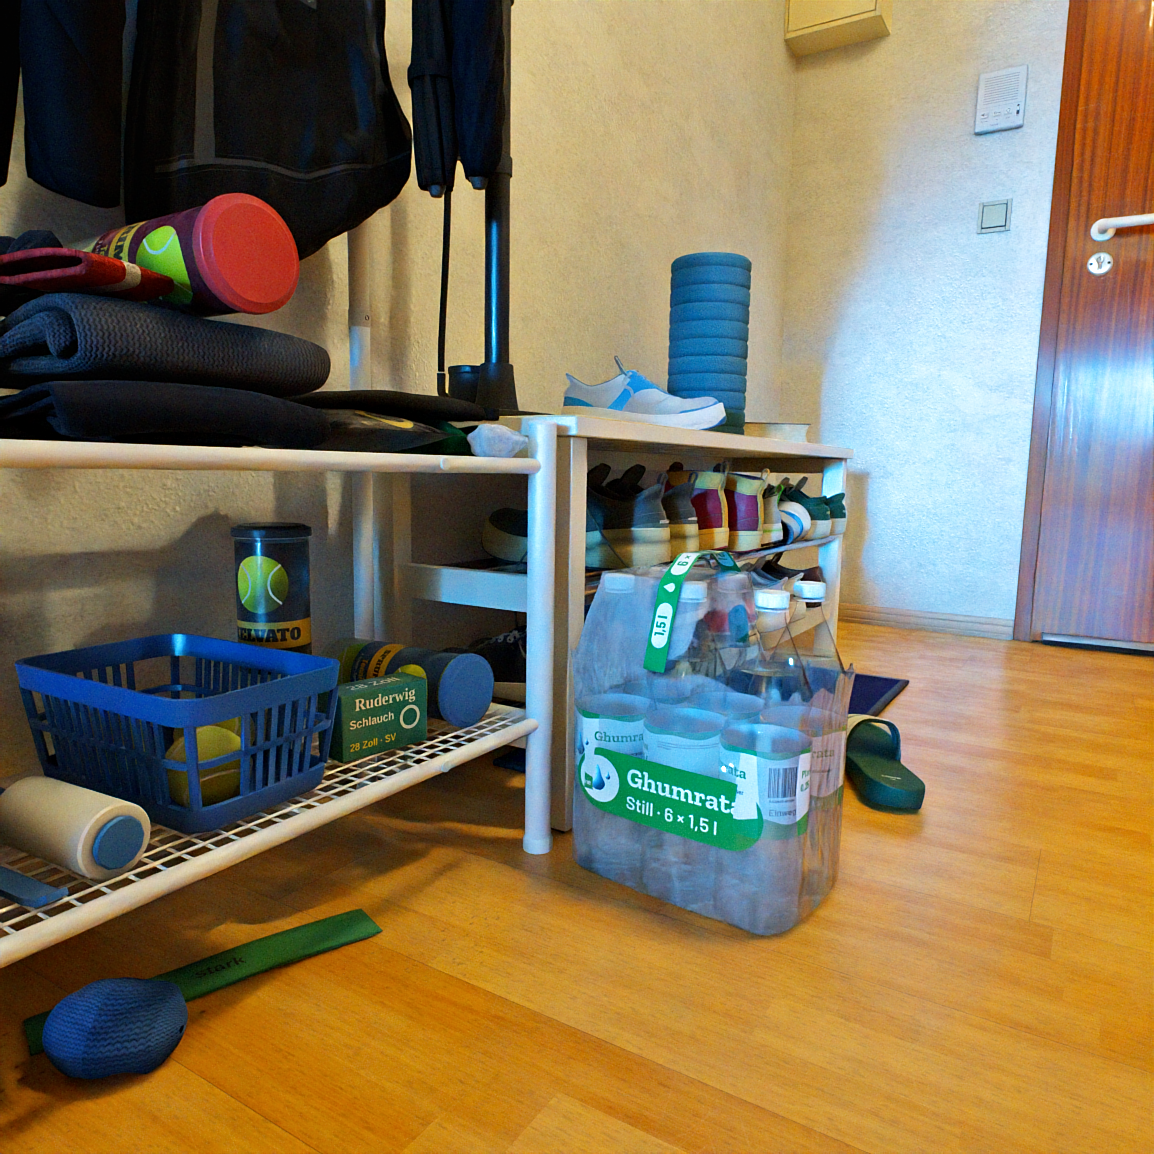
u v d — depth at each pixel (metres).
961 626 2.350
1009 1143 0.557
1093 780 1.231
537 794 0.955
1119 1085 0.612
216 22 0.777
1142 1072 0.626
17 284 0.541
